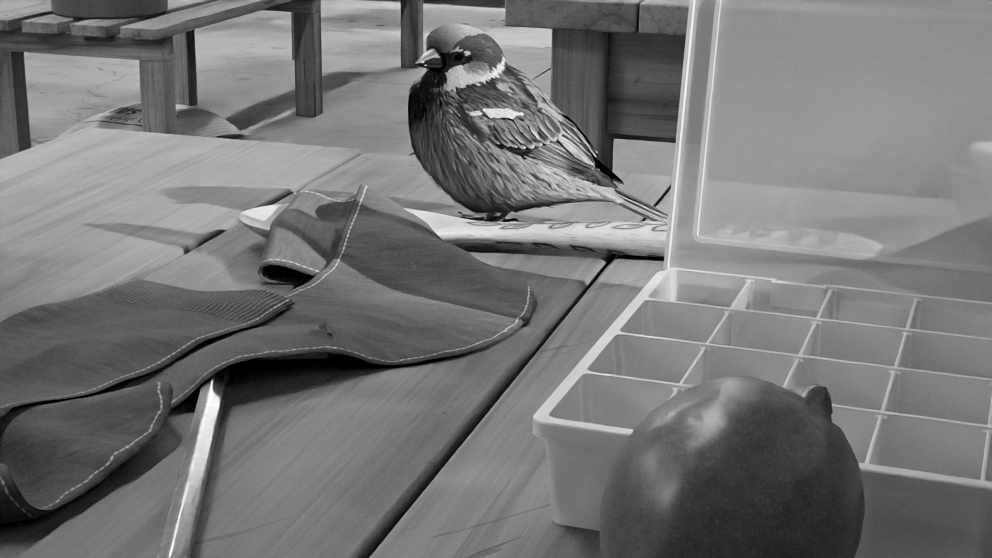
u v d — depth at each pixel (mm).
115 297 642
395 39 6520
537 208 797
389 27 6846
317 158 897
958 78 551
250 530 448
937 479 405
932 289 558
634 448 378
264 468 489
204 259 704
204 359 555
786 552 355
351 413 533
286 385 557
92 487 466
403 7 5797
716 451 360
